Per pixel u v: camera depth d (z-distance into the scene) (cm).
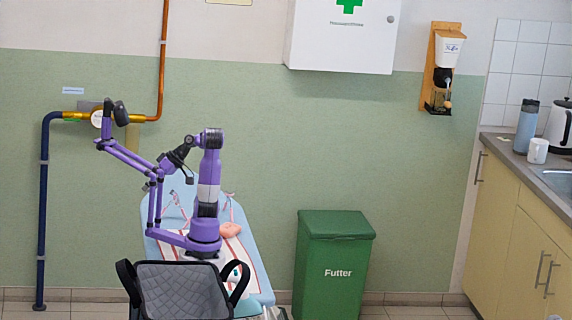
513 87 510.5
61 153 482.9
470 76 505.6
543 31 503.5
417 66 499.2
